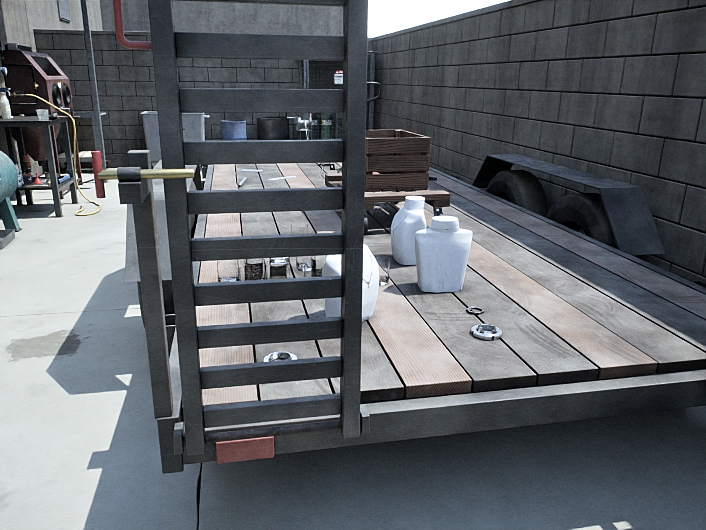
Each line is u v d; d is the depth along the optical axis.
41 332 2.966
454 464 1.985
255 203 1.181
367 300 1.869
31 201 5.859
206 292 1.218
